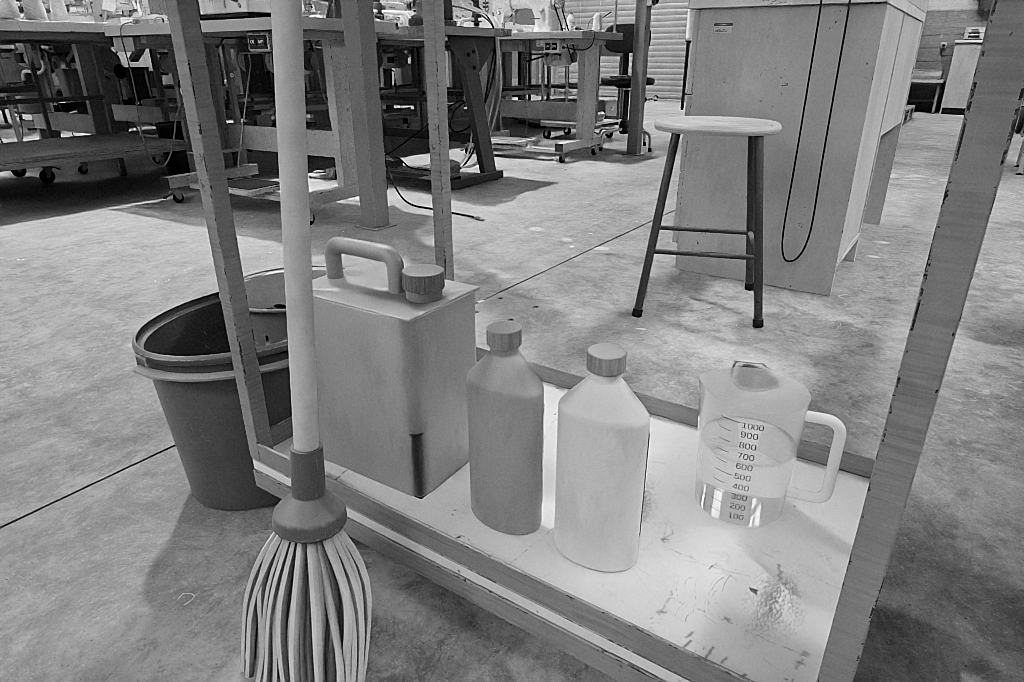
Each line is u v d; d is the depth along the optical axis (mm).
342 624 635
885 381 1371
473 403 669
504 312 1743
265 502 982
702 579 645
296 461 605
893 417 381
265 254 2260
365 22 2311
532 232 2541
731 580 644
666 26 10133
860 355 1491
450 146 5017
